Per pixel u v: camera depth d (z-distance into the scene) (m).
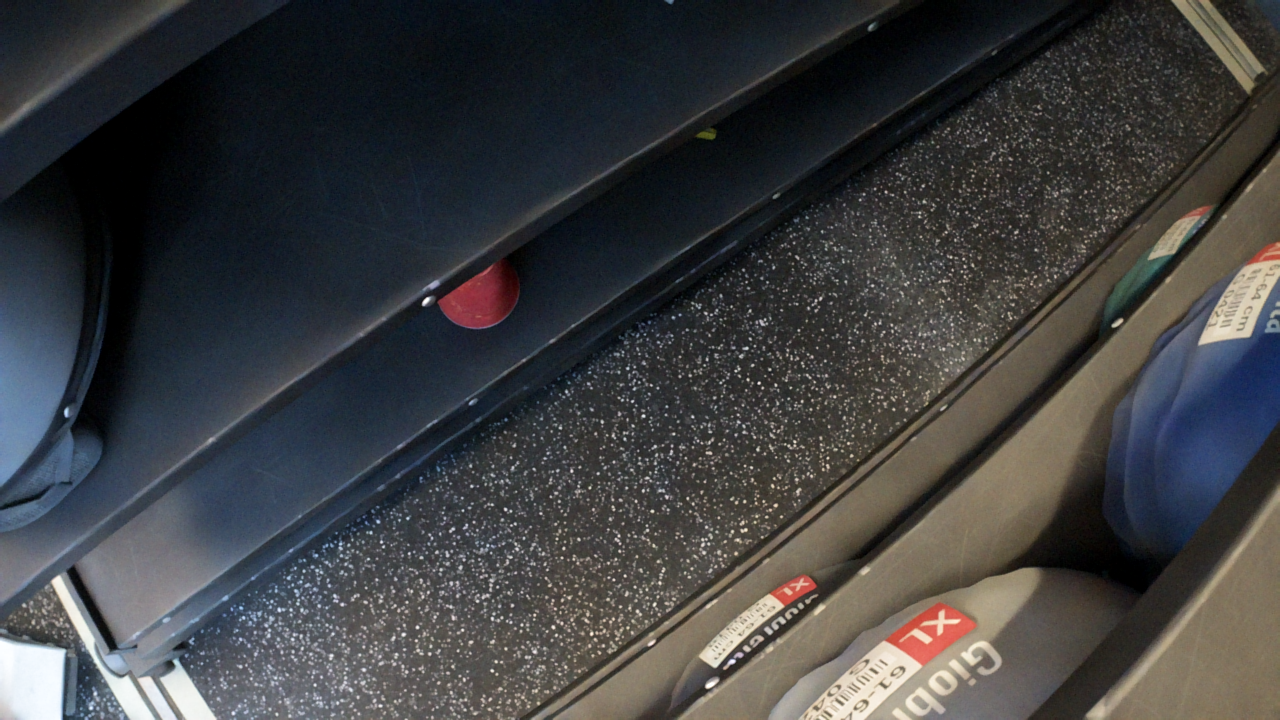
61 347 0.367
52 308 0.357
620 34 0.559
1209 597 0.182
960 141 1.229
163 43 0.206
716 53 0.561
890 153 1.212
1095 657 0.197
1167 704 0.175
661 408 1.094
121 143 0.513
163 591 0.734
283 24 0.543
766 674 0.468
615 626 1.025
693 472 1.078
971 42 0.957
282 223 0.508
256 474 0.770
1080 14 1.181
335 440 0.784
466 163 0.527
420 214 0.516
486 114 0.536
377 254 0.508
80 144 0.510
